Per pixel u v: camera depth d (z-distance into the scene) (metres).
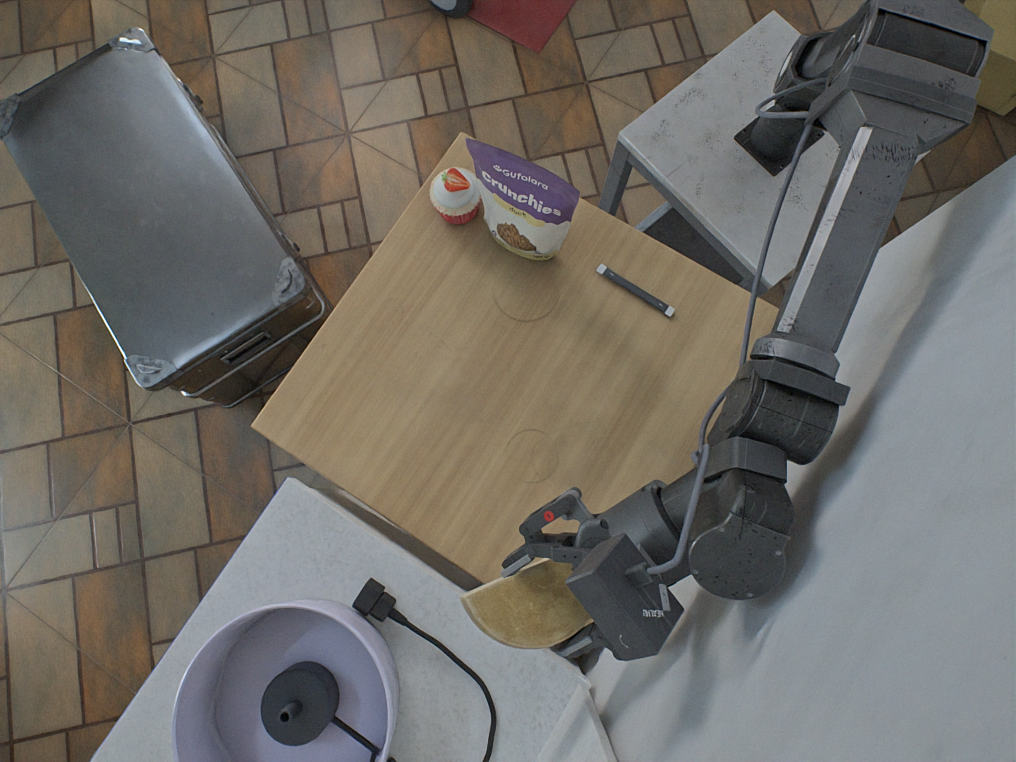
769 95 0.805
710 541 0.368
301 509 0.654
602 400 0.728
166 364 1.222
